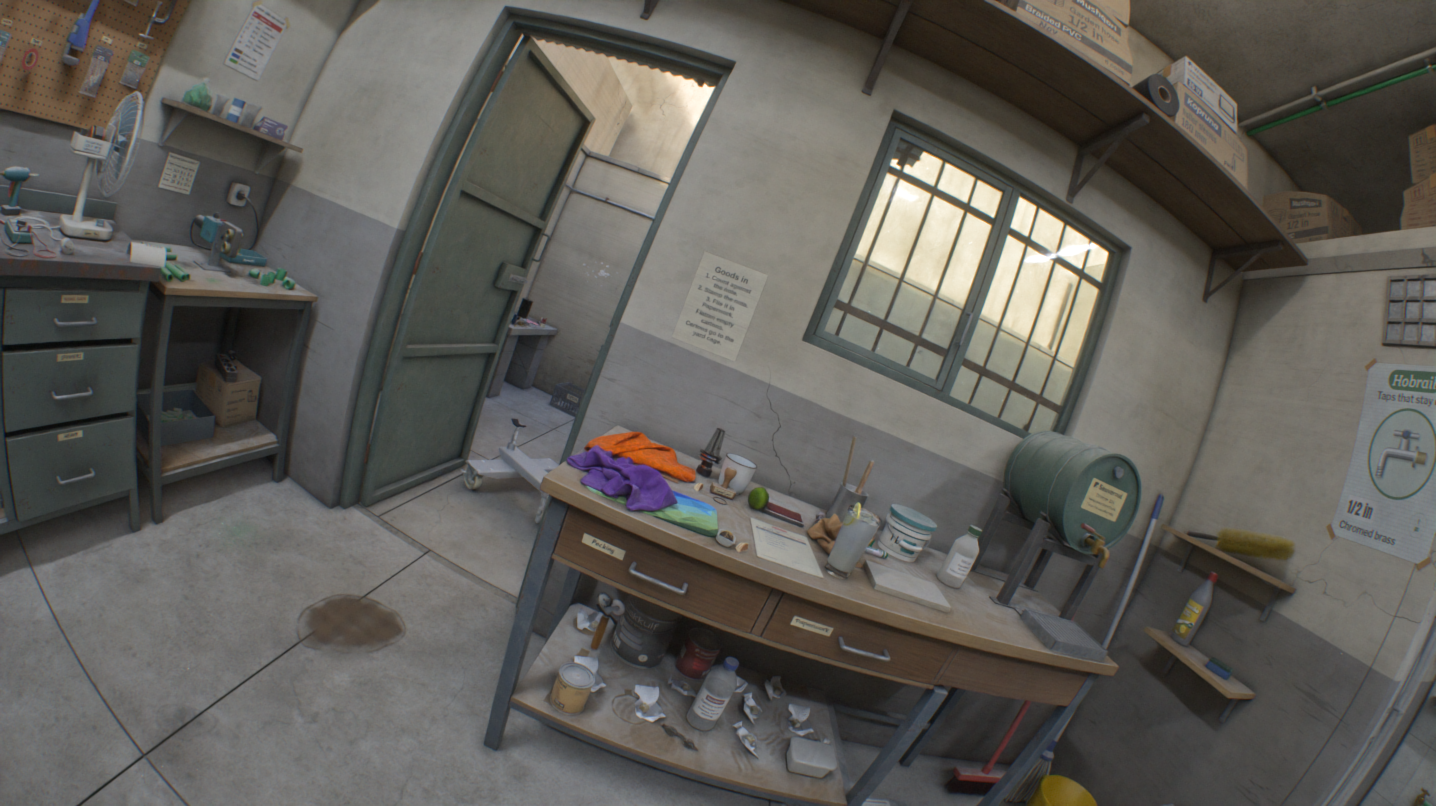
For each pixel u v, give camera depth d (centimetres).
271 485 144.4
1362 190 101.2
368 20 142.3
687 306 148.7
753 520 116.2
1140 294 145.5
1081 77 109.5
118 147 55.7
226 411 128.5
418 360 186.1
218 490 120.1
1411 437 52.5
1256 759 63.8
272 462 156.1
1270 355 121.8
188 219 109.5
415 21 142.5
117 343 69.4
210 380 125.8
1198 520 136.3
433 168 152.2
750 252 147.4
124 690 37.8
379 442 170.7
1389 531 53.2
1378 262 71.6
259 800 46.2
